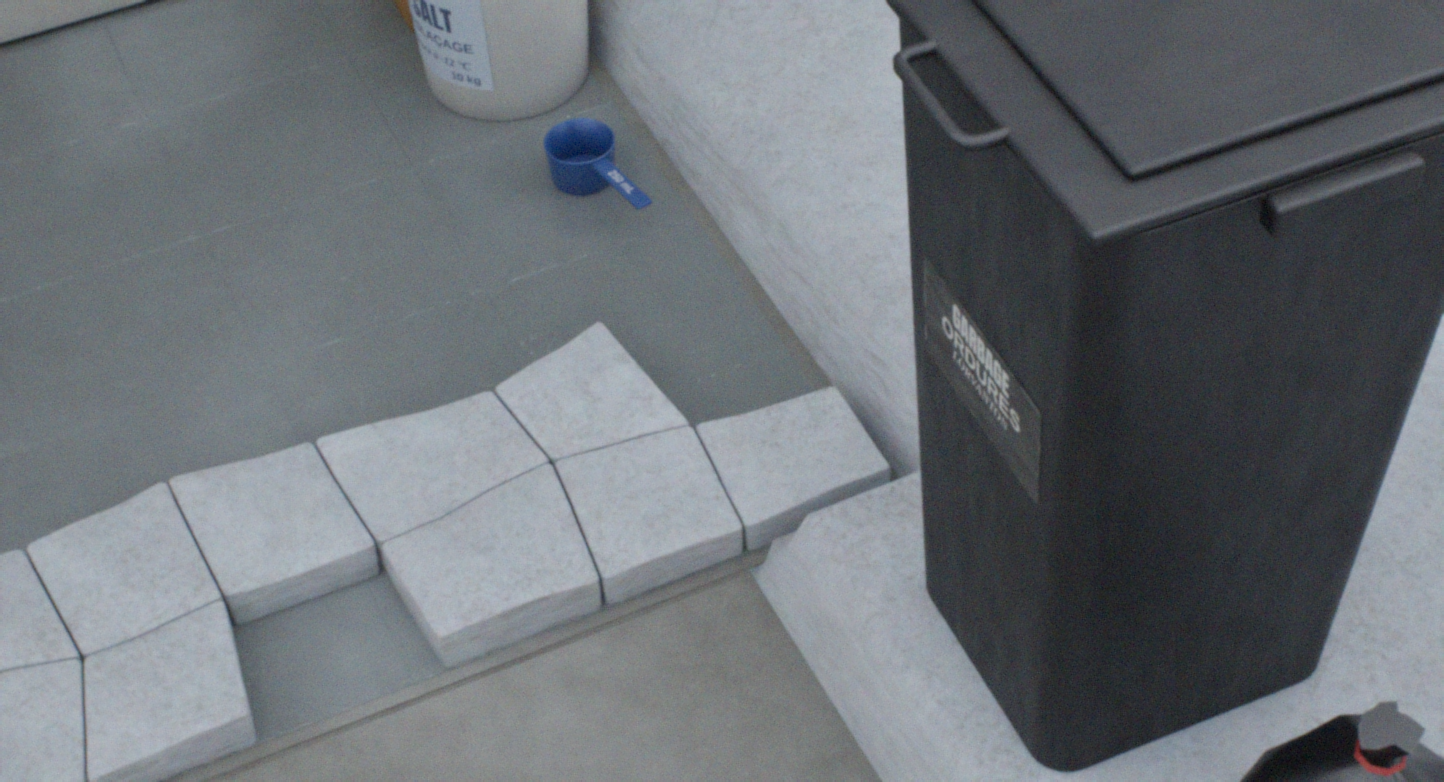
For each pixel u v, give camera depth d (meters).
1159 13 1.629
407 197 2.792
